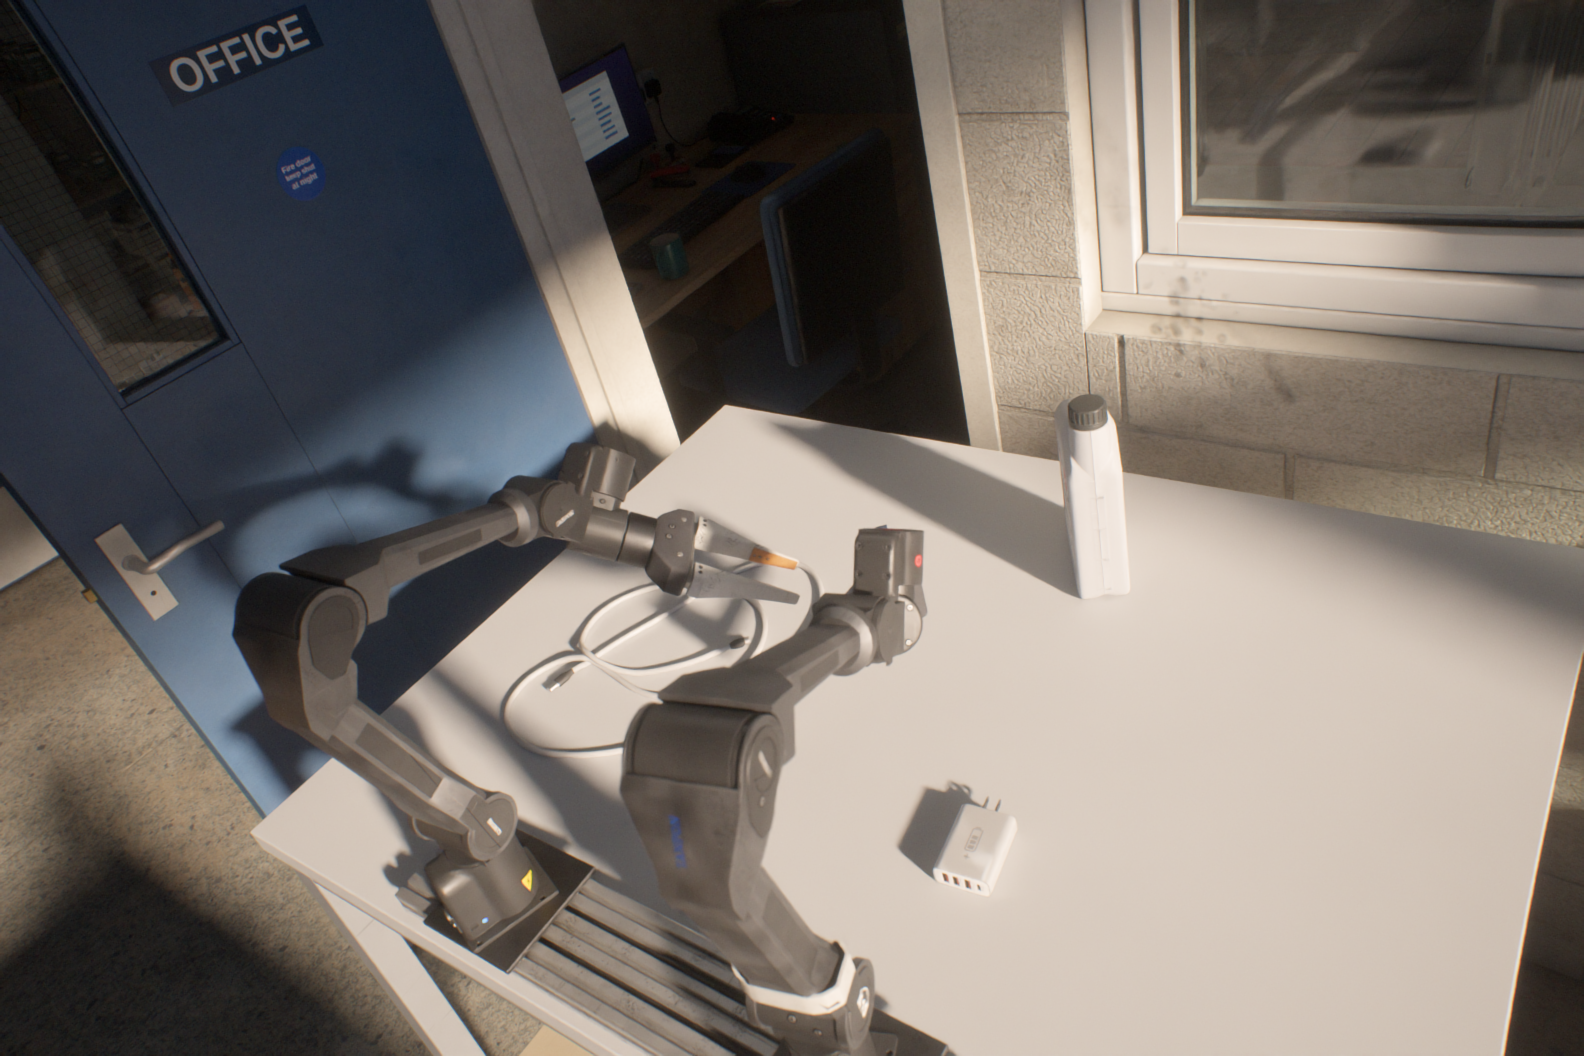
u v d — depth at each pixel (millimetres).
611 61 3183
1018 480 1603
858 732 1291
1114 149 1489
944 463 1675
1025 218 1553
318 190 1843
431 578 2168
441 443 2123
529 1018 2145
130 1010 2371
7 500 3804
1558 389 1303
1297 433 1515
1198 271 1523
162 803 2847
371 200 1919
